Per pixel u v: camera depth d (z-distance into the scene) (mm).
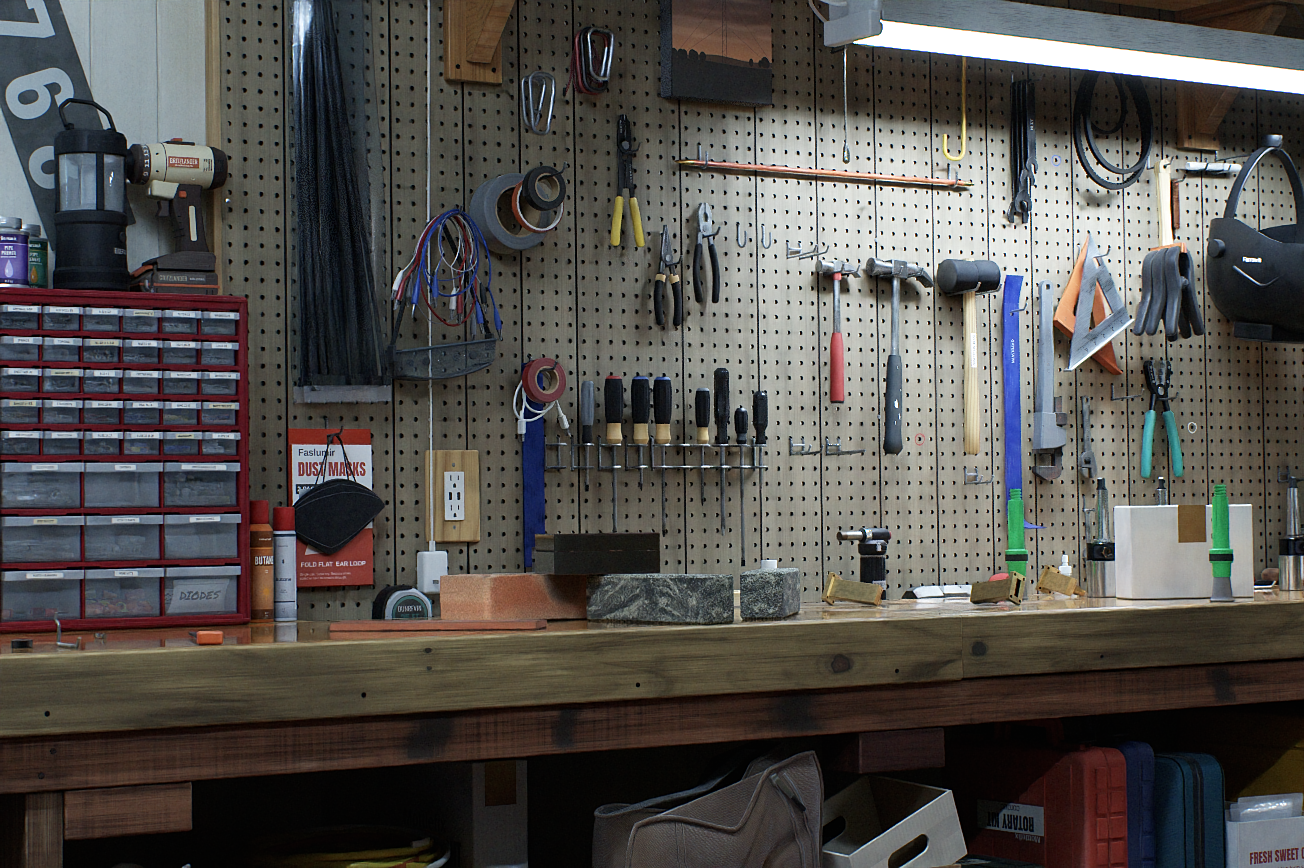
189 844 3757
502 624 3353
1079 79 4736
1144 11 4832
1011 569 4234
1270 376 4985
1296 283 4621
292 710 3057
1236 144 4955
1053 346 4637
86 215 3543
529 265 4076
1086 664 3762
